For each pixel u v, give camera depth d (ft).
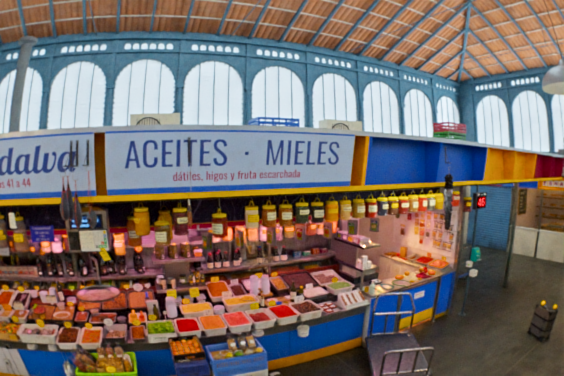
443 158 14.112
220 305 12.291
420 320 14.707
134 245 10.000
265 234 13.456
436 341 12.912
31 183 7.055
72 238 7.997
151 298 11.661
